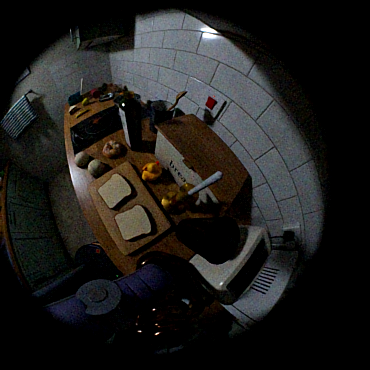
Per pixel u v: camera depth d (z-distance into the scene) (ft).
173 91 1.182
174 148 0.896
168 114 1.190
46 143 2.281
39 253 1.139
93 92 1.688
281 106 0.283
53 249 1.874
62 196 3.525
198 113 1.142
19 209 1.099
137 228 0.957
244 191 1.158
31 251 0.865
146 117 1.672
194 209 1.203
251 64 0.239
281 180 0.586
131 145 1.268
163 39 0.495
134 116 0.876
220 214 1.141
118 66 1.554
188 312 0.213
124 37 0.624
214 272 0.533
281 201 0.634
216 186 0.763
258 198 0.967
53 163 3.192
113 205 1.005
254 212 1.101
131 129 1.011
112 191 1.057
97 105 1.778
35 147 1.893
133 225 0.963
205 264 0.693
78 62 0.975
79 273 1.537
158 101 1.252
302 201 0.344
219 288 0.378
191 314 0.193
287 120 0.299
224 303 0.306
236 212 1.252
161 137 0.965
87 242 3.077
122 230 0.927
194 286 0.417
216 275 0.492
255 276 0.383
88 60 1.127
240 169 0.880
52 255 1.640
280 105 0.286
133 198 1.104
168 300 0.290
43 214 2.328
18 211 1.023
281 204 0.639
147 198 1.125
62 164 3.716
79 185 1.110
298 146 0.293
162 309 0.236
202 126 1.023
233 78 0.486
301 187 0.350
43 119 1.561
